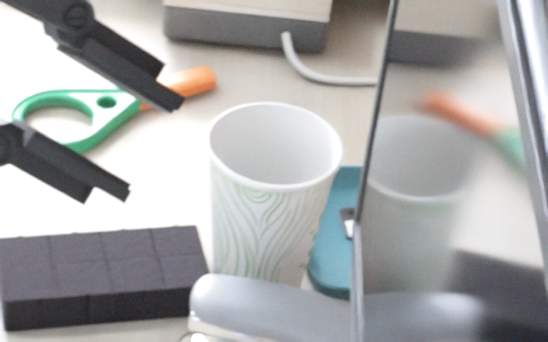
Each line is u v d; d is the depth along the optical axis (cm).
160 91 51.9
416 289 60.0
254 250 92.1
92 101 108.2
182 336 92.6
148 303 93.3
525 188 42.3
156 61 52.6
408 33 69.2
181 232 97.2
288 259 93.2
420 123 63.0
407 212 64.4
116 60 51.0
